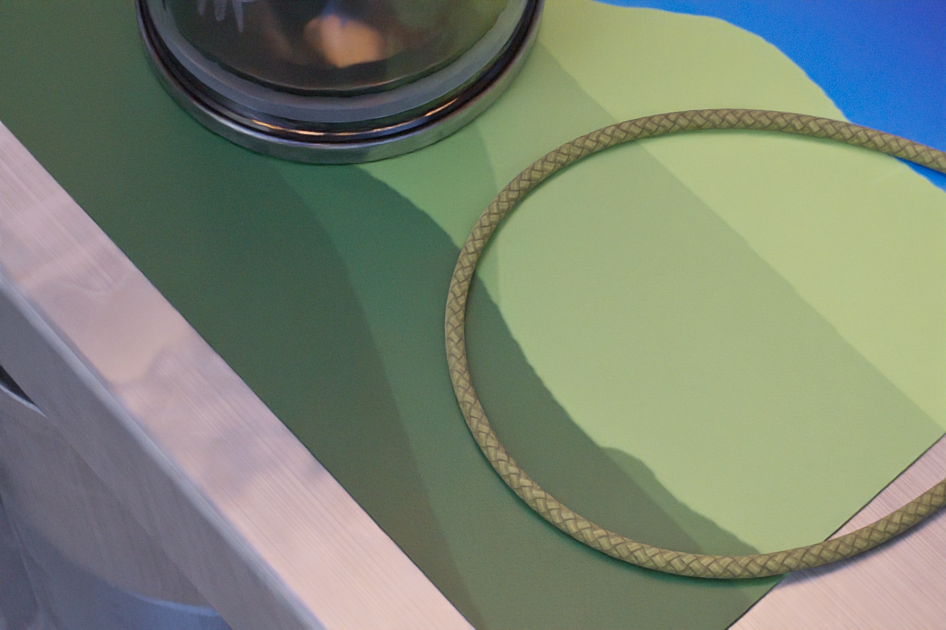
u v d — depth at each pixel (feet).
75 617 3.825
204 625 3.654
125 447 2.150
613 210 2.229
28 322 2.191
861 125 2.276
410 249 2.209
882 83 2.301
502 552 2.048
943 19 2.341
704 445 2.100
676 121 2.262
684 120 2.263
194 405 2.130
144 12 2.326
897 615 2.018
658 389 2.129
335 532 2.064
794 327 2.161
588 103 2.293
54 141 2.276
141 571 3.584
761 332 2.159
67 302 2.187
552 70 2.313
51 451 3.451
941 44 2.325
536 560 2.044
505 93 2.300
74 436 2.240
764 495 2.074
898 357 2.144
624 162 2.257
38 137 2.278
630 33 2.336
